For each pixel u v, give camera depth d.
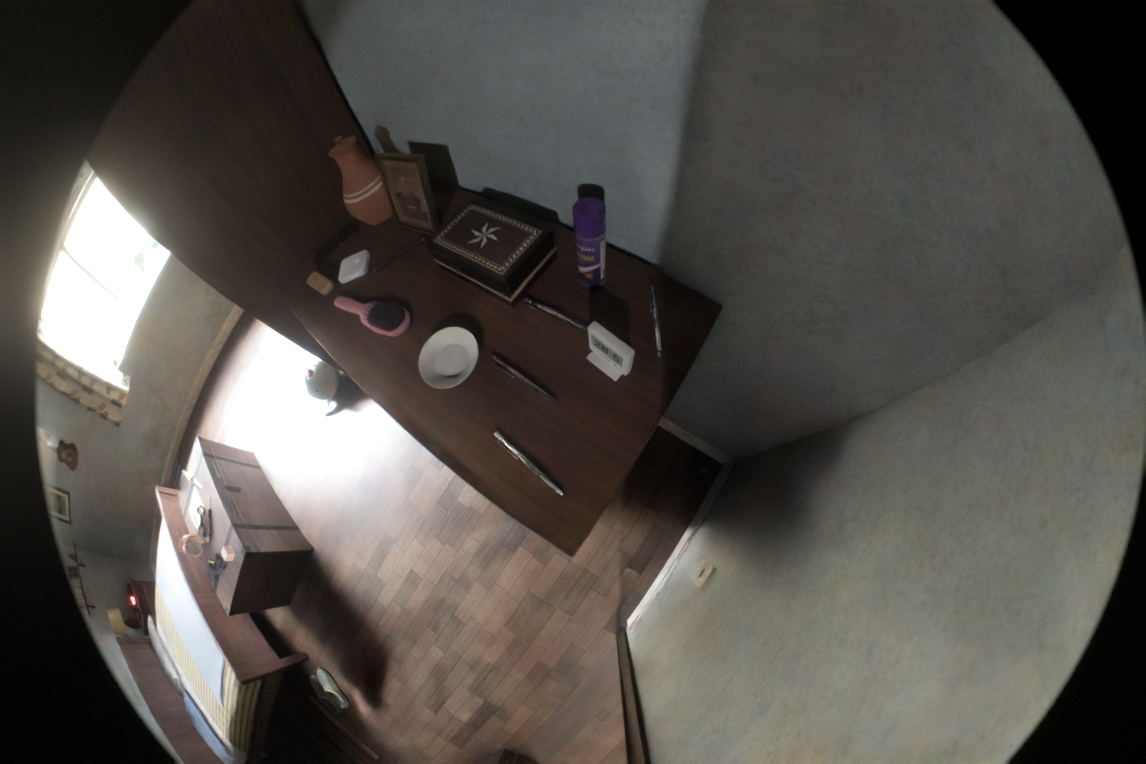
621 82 0.307
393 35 0.311
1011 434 0.172
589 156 0.451
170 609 0.583
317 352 0.914
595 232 0.441
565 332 0.542
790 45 0.167
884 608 0.254
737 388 0.810
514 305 0.555
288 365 1.627
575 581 1.254
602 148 0.424
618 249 0.625
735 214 0.403
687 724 0.415
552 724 1.023
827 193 0.288
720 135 0.311
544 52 0.301
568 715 1.041
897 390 0.442
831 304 0.418
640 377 0.514
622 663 0.899
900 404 0.440
